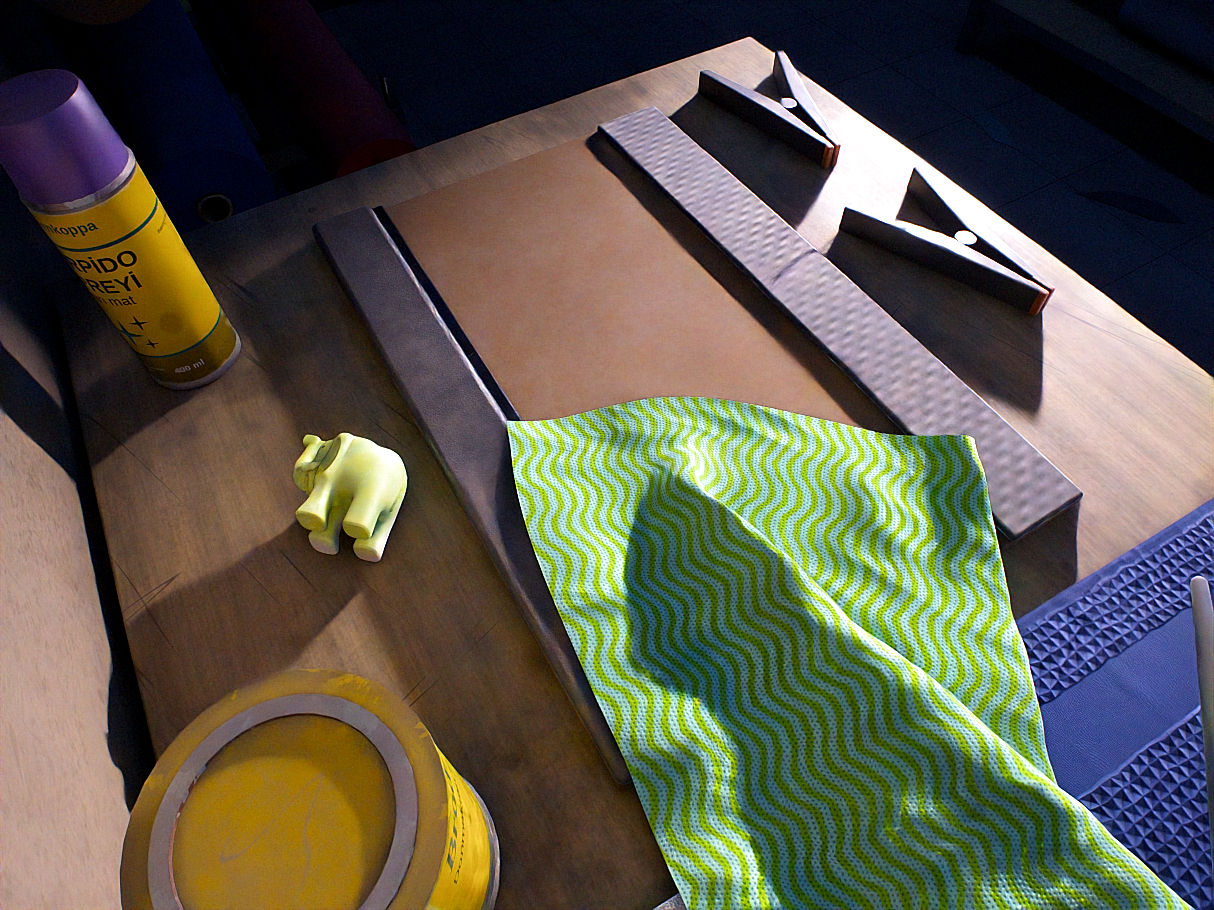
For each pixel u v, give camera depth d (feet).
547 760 1.268
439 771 0.868
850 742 1.222
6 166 1.293
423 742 0.887
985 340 1.758
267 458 1.634
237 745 0.890
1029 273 1.778
